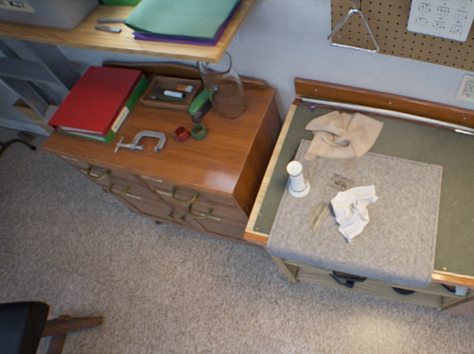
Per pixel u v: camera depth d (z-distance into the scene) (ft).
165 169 3.327
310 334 5.173
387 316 5.344
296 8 2.894
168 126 3.589
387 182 3.331
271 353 5.003
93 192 6.215
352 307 5.403
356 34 2.942
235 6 2.584
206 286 5.466
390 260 2.961
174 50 2.433
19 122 6.673
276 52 3.434
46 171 6.410
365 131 3.623
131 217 5.998
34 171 6.400
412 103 3.609
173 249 5.746
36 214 5.927
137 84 3.707
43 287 5.263
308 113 3.728
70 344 4.849
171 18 2.481
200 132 3.557
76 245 5.668
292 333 5.170
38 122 5.111
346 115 3.720
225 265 5.658
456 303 4.418
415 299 5.114
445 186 3.341
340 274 4.164
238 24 2.613
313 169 3.377
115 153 3.404
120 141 3.429
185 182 3.265
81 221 5.903
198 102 3.515
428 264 2.948
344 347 5.092
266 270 5.650
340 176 3.342
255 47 3.422
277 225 3.087
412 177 3.365
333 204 3.055
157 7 2.505
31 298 5.163
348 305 5.417
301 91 3.819
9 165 6.454
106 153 3.401
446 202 3.258
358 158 3.452
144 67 3.874
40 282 5.302
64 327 4.307
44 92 4.746
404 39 2.879
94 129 3.307
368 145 3.522
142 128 3.571
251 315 5.277
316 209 3.163
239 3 2.708
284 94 4.032
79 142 3.463
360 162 3.430
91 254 5.603
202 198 3.660
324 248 2.999
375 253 2.987
